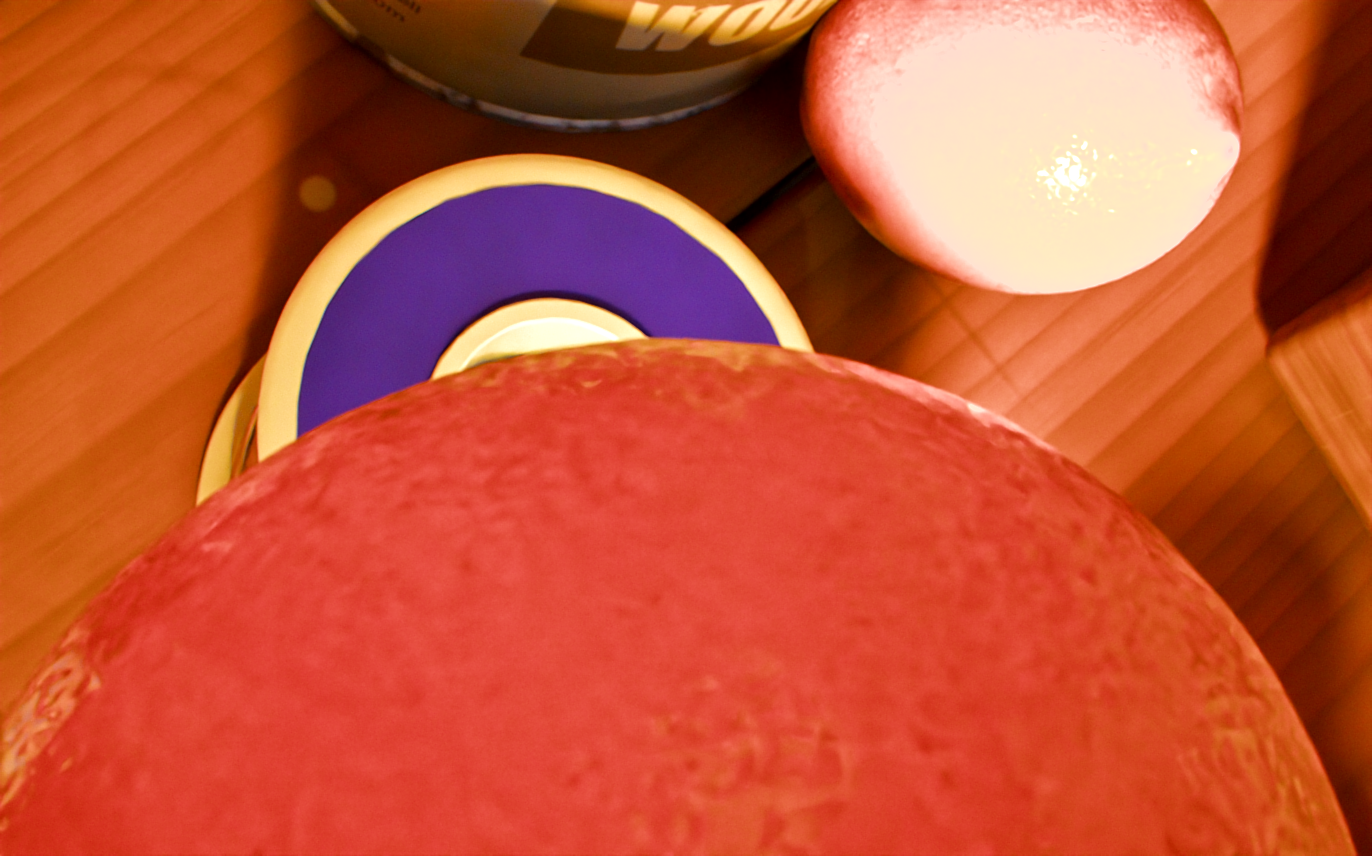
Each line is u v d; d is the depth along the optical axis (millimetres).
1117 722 84
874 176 384
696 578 82
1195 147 367
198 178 391
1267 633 429
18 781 87
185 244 388
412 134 403
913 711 79
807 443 90
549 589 81
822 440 90
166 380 383
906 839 76
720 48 381
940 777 78
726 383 94
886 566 84
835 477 88
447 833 75
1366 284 408
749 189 418
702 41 376
